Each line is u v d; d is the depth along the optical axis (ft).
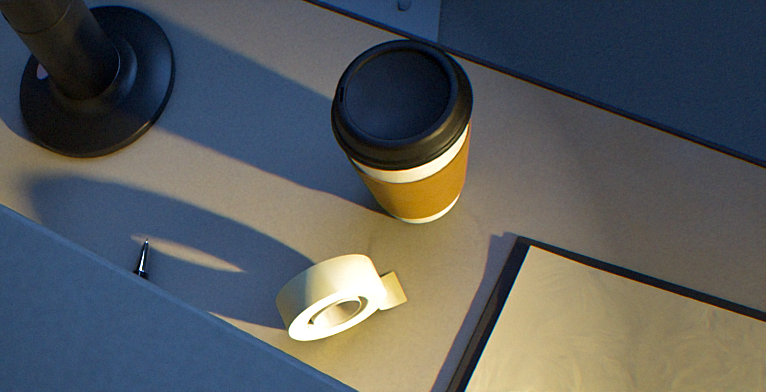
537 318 1.911
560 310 1.902
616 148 1.954
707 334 1.812
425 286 2.007
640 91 4.940
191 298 2.160
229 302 2.130
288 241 2.121
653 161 1.927
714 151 1.896
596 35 5.074
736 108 4.781
